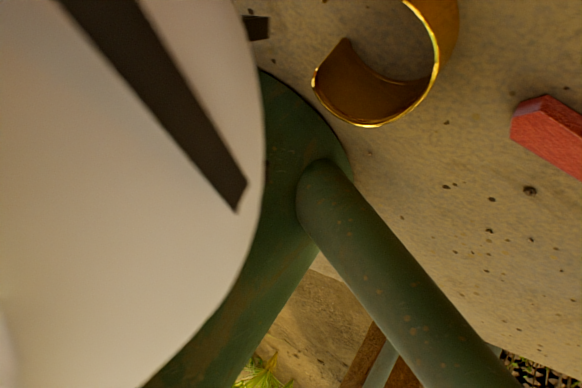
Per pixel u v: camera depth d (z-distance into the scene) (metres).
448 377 0.162
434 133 0.244
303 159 0.267
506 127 0.218
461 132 0.234
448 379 0.162
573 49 0.178
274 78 0.276
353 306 2.549
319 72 0.215
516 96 0.204
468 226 0.281
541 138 0.198
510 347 0.356
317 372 3.849
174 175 0.052
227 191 0.060
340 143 0.290
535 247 0.264
